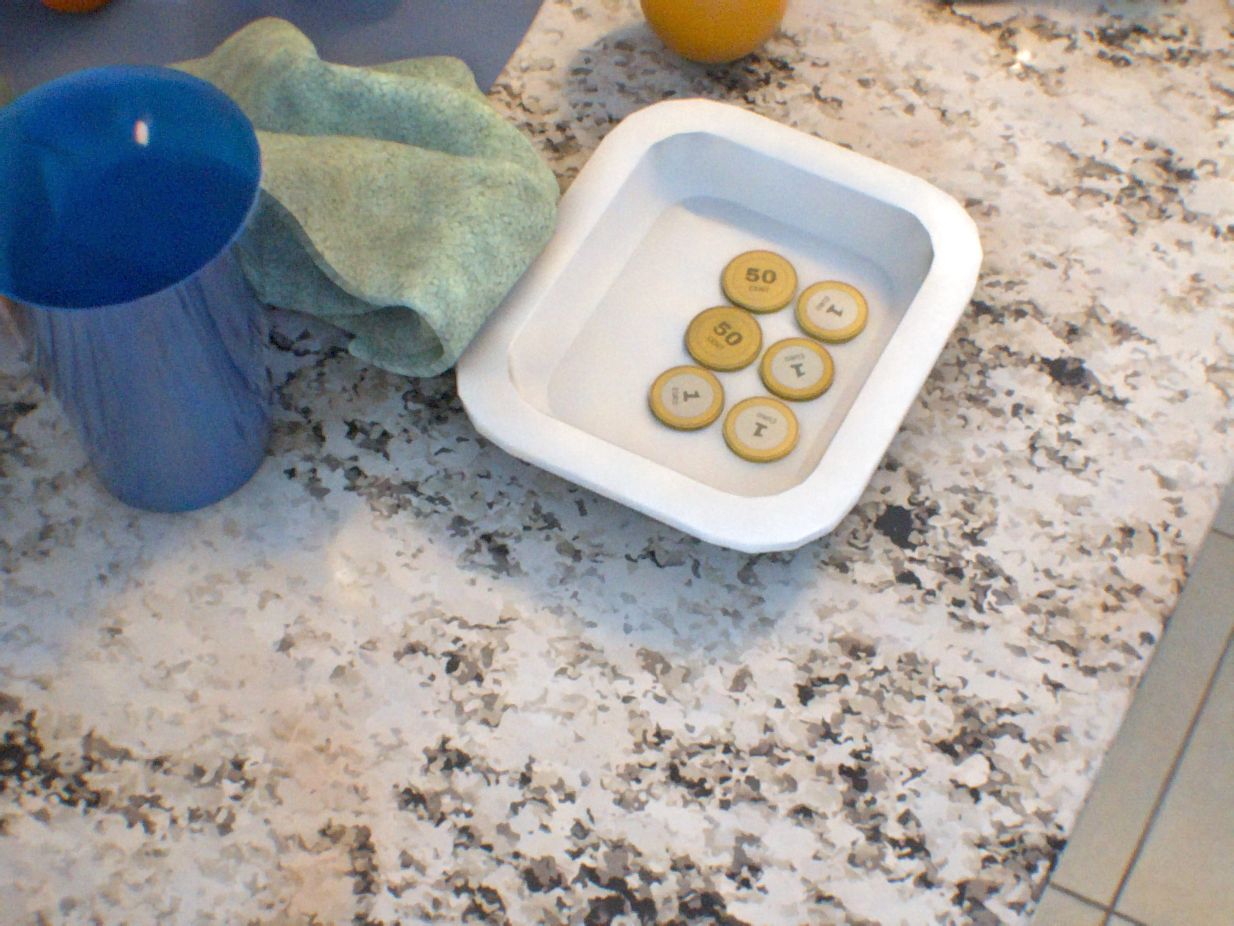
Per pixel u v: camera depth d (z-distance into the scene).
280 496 0.682
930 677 0.645
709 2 0.739
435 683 0.646
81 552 0.671
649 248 0.724
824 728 0.636
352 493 0.682
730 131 0.726
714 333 0.703
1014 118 0.762
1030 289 0.721
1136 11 0.790
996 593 0.660
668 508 0.648
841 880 0.611
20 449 0.692
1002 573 0.663
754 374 0.697
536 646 0.652
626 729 0.637
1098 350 0.708
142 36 0.788
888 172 0.716
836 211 0.722
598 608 0.659
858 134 0.758
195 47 0.784
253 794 0.627
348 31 0.787
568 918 0.606
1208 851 1.574
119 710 0.642
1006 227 0.735
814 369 0.695
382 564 0.668
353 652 0.652
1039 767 0.628
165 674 0.648
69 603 0.662
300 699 0.644
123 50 0.784
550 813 0.623
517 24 0.786
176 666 0.650
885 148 0.755
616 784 0.628
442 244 0.658
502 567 0.667
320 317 0.715
